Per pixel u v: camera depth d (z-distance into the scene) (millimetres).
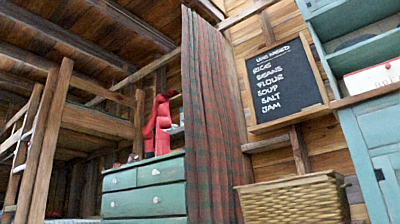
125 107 2931
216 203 1156
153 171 1311
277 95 1535
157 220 1215
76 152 2631
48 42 2317
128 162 1607
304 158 1357
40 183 1421
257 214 987
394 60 919
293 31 1806
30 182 1407
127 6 2019
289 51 1587
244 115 1827
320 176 883
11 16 1785
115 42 2427
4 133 2860
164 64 2654
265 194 994
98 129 1907
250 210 1010
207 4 1933
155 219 1226
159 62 2440
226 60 1933
